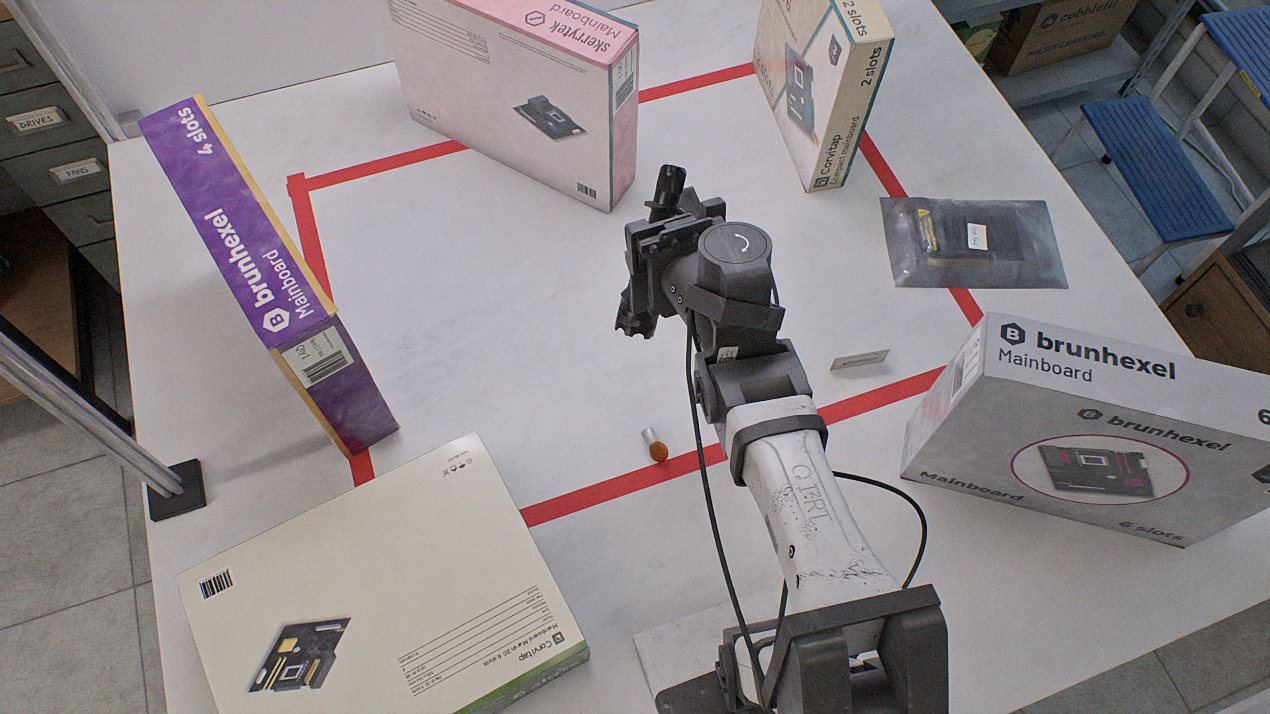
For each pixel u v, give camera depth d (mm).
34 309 1706
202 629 863
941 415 903
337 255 1165
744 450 627
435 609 877
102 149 1381
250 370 1081
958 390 859
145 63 1190
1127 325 1143
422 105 1230
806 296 1152
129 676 1579
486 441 1045
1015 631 954
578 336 1115
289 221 1189
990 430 882
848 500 1021
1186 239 1829
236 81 1267
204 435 1039
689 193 1201
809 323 1133
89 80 1160
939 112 1312
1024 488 974
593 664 928
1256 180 2200
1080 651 946
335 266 1156
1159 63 2389
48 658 1590
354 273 1152
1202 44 2269
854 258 1182
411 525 918
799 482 583
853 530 555
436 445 1041
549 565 977
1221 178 2199
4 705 1549
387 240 1178
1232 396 792
